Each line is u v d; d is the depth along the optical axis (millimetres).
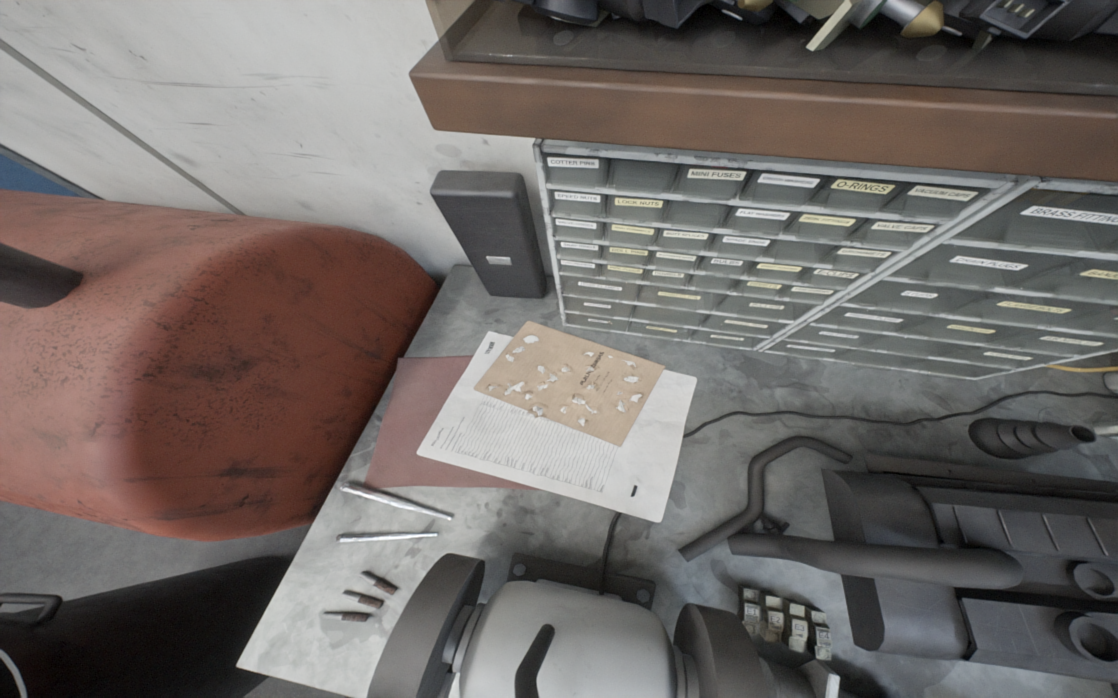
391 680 325
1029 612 351
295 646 493
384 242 639
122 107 526
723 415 624
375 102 446
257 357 455
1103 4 144
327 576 531
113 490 358
